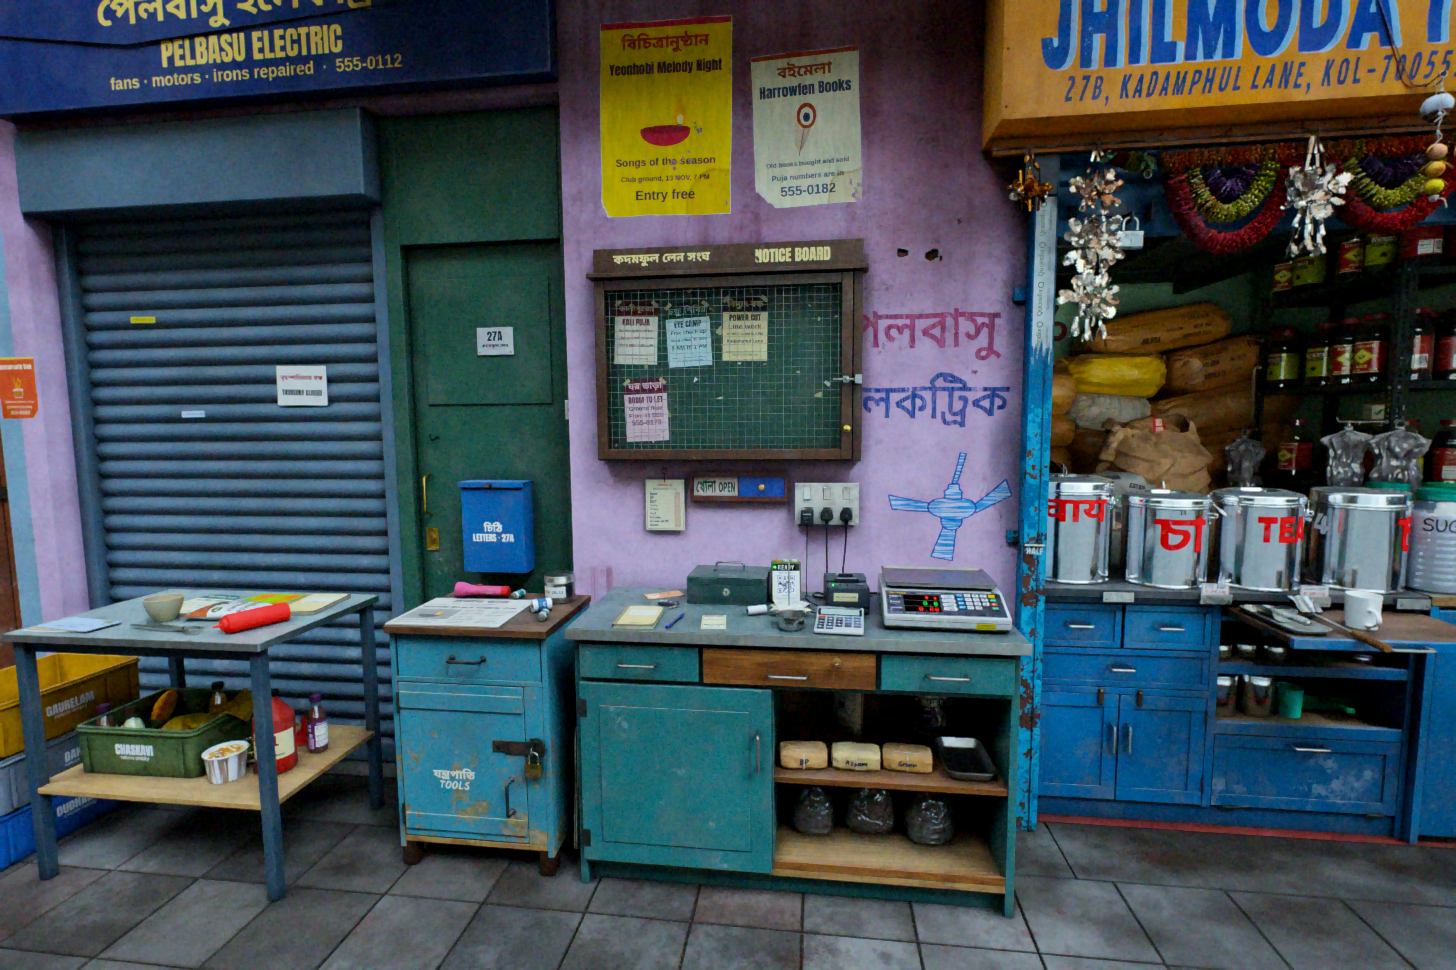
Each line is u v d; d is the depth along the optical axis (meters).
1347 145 1.818
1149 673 2.194
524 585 2.548
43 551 2.658
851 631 1.777
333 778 2.556
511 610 2.093
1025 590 2.122
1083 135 1.953
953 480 2.180
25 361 2.586
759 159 2.165
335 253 2.525
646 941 1.747
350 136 2.325
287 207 2.469
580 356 2.303
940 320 2.139
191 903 1.901
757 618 1.941
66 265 2.632
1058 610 2.213
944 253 2.120
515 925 1.807
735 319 2.209
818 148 2.138
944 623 1.793
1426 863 2.022
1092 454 4.032
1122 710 2.211
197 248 2.611
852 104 2.113
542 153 2.345
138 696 2.443
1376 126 1.853
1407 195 1.815
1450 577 2.047
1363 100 1.760
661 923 1.810
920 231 2.124
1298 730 2.147
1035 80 1.833
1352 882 1.943
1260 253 3.617
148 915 1.858
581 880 1.981
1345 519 2.094
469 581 2.576
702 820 1.880
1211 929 1.772
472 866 2.048
